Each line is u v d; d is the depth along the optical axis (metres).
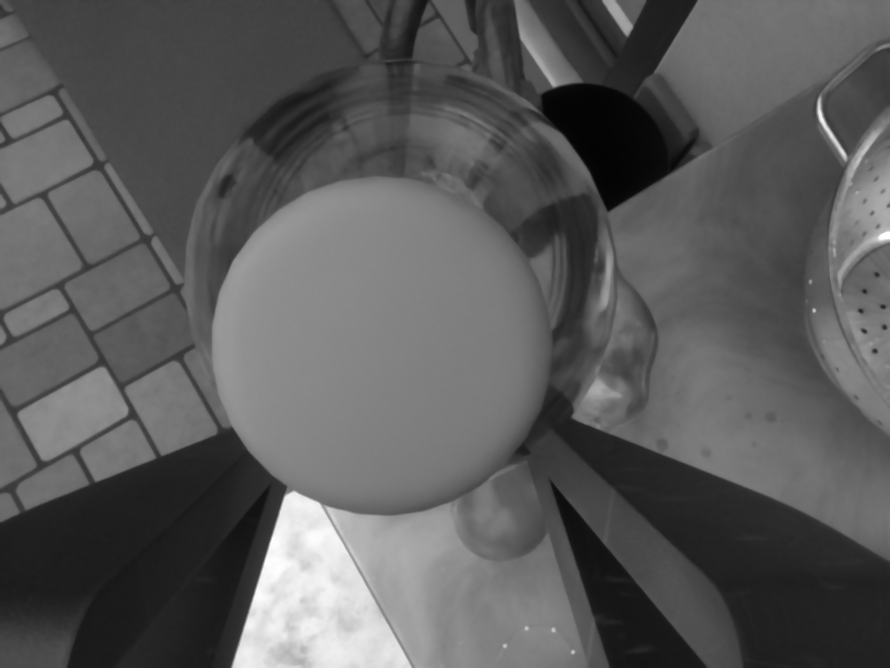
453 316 0.058
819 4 0.672
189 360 1.278
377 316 0.058
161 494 0.095
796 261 0.511
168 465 0.106
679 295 0.502
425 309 0.058
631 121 0.918
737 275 0.507
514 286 0.058
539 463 0.135
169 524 0.086
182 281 1.305
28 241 1.305
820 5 0.672
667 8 1.096
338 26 1.406
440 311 0.058
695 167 0.521
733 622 0.070
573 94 0.908
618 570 0.116
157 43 1.379
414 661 0.449
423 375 0.059
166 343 1.281
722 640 0.072
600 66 1.328
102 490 0.096
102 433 1.249
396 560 0.459
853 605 0.071
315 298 0.058
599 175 1.067
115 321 1.287
